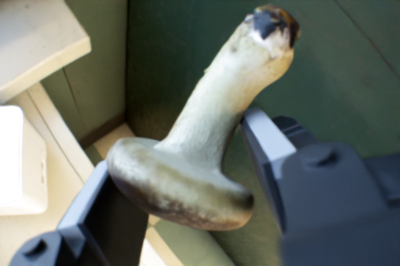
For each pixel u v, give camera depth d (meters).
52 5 0.310
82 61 0.496
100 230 0.060
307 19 0.212
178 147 0.072
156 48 0.451
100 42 0.486
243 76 0.068
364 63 0.194
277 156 0.052
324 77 0.234
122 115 0.857
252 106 0.341
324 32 0.207
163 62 0.461
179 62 0.419
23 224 0.291
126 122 0.932
